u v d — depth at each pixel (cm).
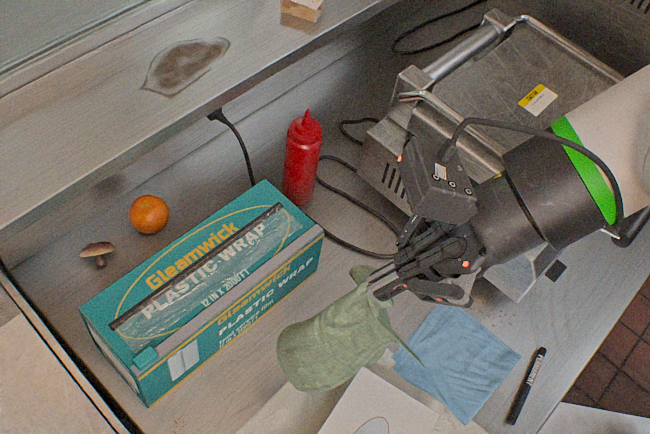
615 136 49.3
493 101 96.6
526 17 107.9
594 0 108.1
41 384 72.0
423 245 60.1
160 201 100.2
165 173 109.5
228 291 84.1
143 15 93.4
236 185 109.9
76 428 72.2
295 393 89.8
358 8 104.2
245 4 101.3
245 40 96.2
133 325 80.1
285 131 118.5
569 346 99.5
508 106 96.4
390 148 100.5
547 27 106.5
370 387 84.9
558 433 109.3
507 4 121.4
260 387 89.7
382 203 111.6
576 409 112.3
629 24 106.0
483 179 90.5
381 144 101.1
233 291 84.1
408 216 110.6
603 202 50.7
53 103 84.3
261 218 92.1
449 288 56.0
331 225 107.5
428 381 92.5
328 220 108.0
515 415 90.2
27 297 93.2
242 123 118.4
